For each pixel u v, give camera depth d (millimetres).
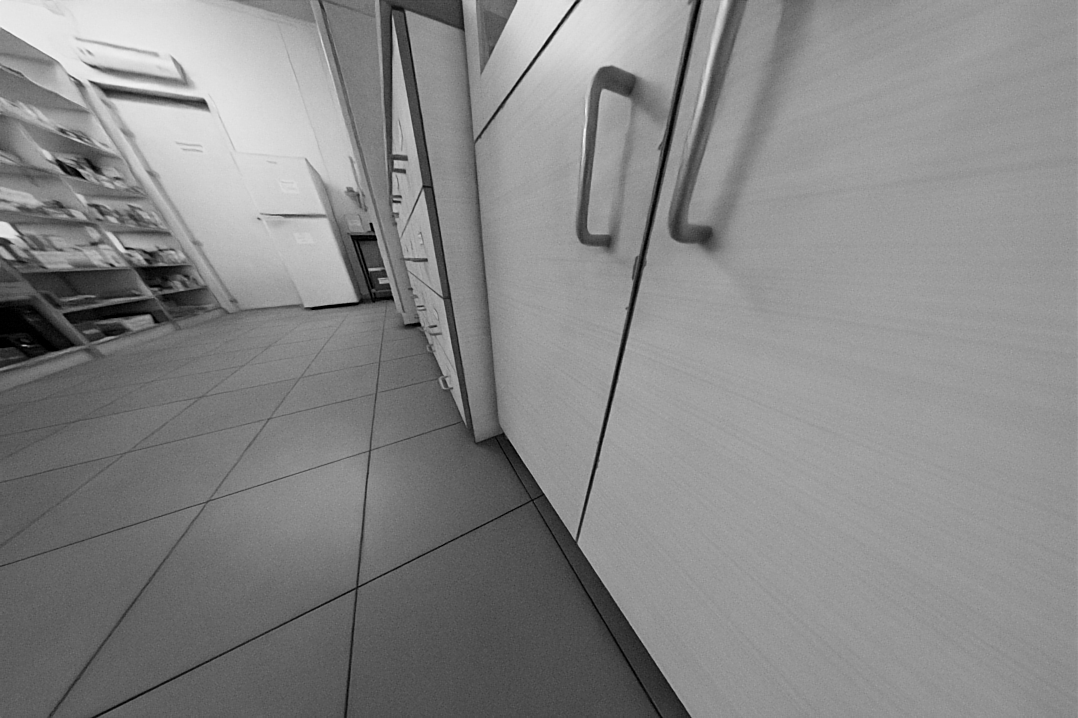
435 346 1044
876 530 106
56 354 1345
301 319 2394
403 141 476
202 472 662
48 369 1318
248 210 2614
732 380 145
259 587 423
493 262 446
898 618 106
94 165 1958
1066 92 58
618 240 193
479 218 467
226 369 1313
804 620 140
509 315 441
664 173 150
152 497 590
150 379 1221
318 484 622
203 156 2310
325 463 687
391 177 976
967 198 72
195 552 475
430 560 461
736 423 149
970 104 68
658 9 129
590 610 390
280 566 453
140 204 2155
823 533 123
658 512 228
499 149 324
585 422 304
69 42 1699
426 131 372
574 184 219
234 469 670
